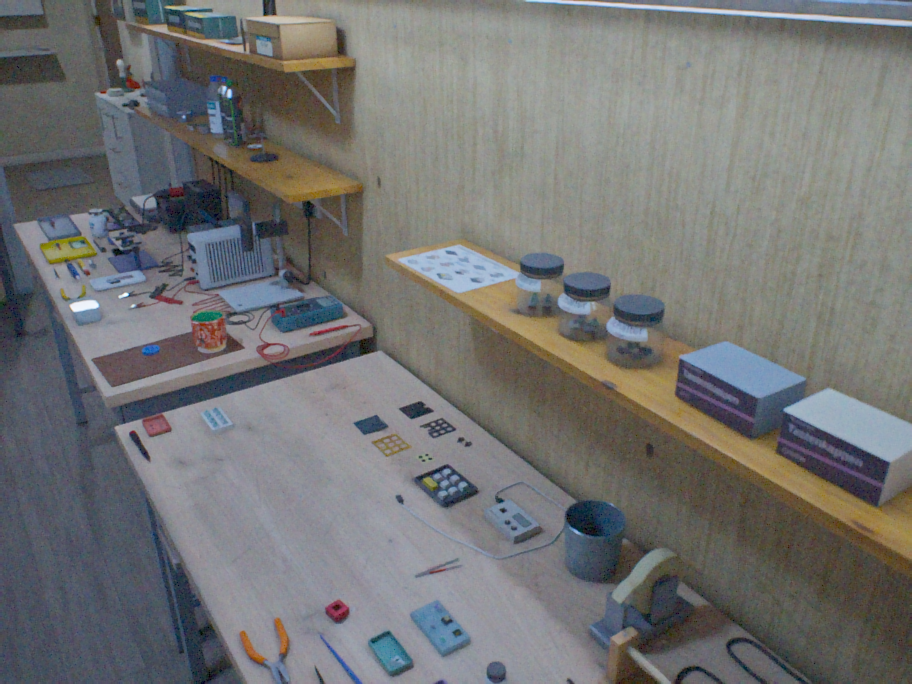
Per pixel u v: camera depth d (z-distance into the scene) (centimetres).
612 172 126.2
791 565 115.7
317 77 208.0
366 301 217.5
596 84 124.3
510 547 143.1
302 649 122.4
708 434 99.0
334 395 192.9
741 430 98.7
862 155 91.7
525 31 135.1
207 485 160.5
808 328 103.4
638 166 121.2
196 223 275.2
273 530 147.8
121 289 239.1
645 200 121.7
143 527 273.1
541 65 133.9
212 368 193.6
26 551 262.4
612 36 119.0
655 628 123.1
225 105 233.7
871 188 91.8
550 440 159.7
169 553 155.7
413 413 184.5
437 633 125.1
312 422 181.8
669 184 117.0
